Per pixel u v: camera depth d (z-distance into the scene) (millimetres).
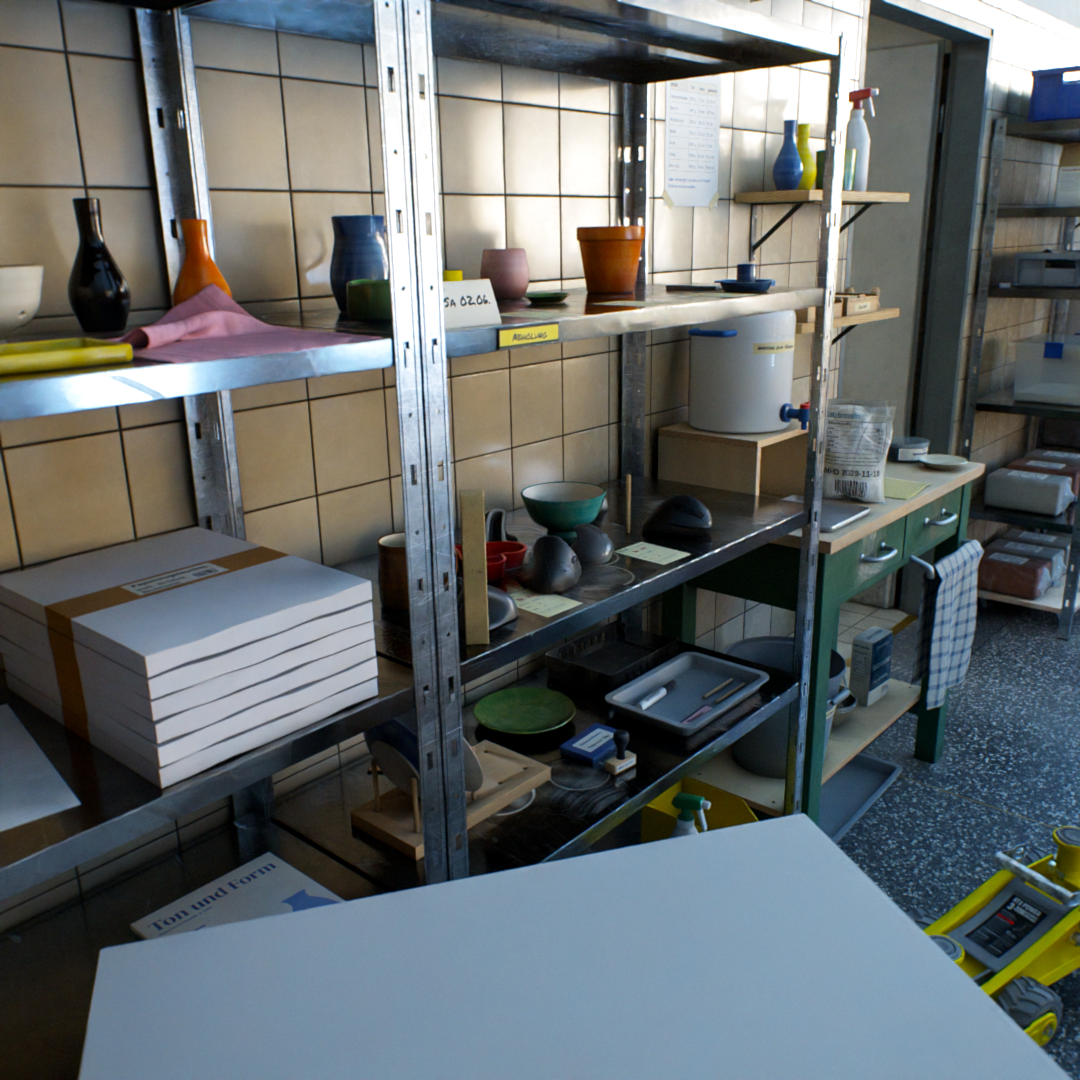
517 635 1345
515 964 890
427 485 1158
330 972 885
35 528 1286
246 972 887
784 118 2458
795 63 1770
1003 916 2014
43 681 1133
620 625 2223
